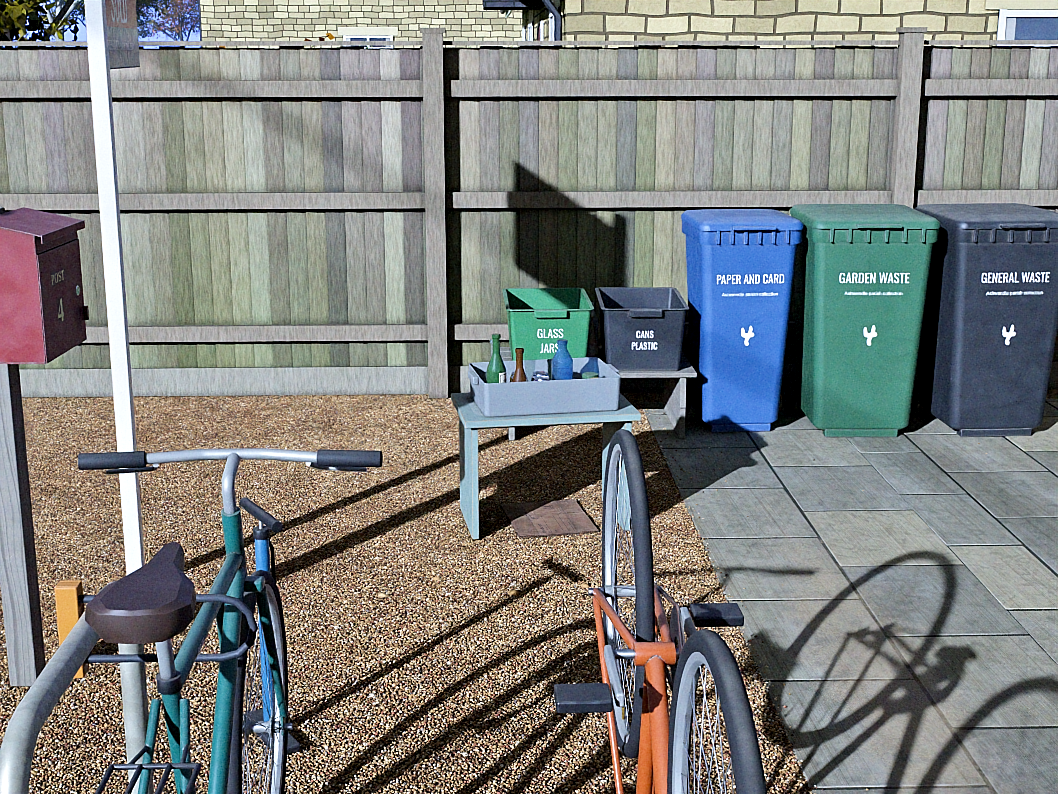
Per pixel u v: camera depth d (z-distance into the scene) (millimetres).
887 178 7249
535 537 5265
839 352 6479
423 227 7243
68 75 7015
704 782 3513
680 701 2143
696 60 7088
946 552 5102
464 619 4515
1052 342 6489
